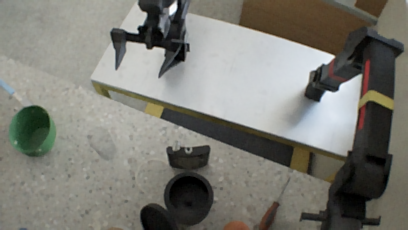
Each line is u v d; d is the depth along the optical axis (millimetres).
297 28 1380
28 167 700
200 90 885
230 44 964
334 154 822
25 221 638
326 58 958
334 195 448
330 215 448
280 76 917
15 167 697
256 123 845
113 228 592
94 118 767
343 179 429
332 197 472
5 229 620
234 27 997
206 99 873
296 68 934
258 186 705
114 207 671
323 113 867
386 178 400
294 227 663
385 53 443
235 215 674
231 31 988
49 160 712
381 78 434
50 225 641
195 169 719
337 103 884
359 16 1152
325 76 717
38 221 642
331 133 839
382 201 665
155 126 764
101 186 691
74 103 784
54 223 644
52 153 720
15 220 635
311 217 567
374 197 409
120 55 615
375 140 413
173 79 899
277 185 707
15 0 2220
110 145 737
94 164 714
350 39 530
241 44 966
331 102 885
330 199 471
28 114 703
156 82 892
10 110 768
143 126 763
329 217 449
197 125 1403
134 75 901
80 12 2128
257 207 683
